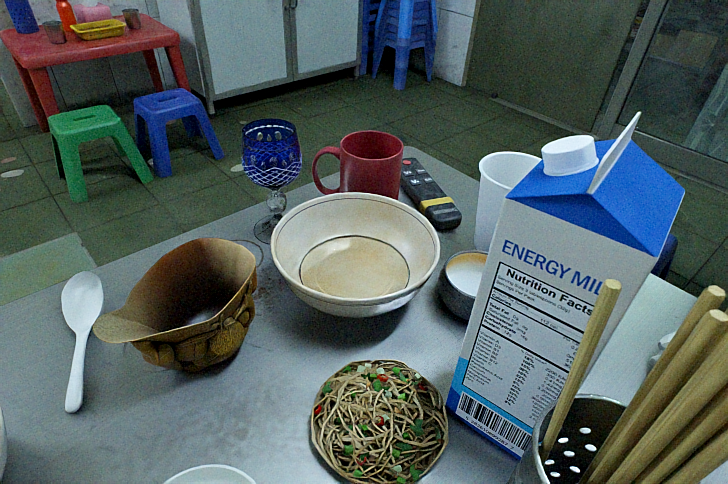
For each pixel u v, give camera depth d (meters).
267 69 2.389
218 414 0.389
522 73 2.541
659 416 0.201
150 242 1.564
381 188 0.573
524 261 0.270
